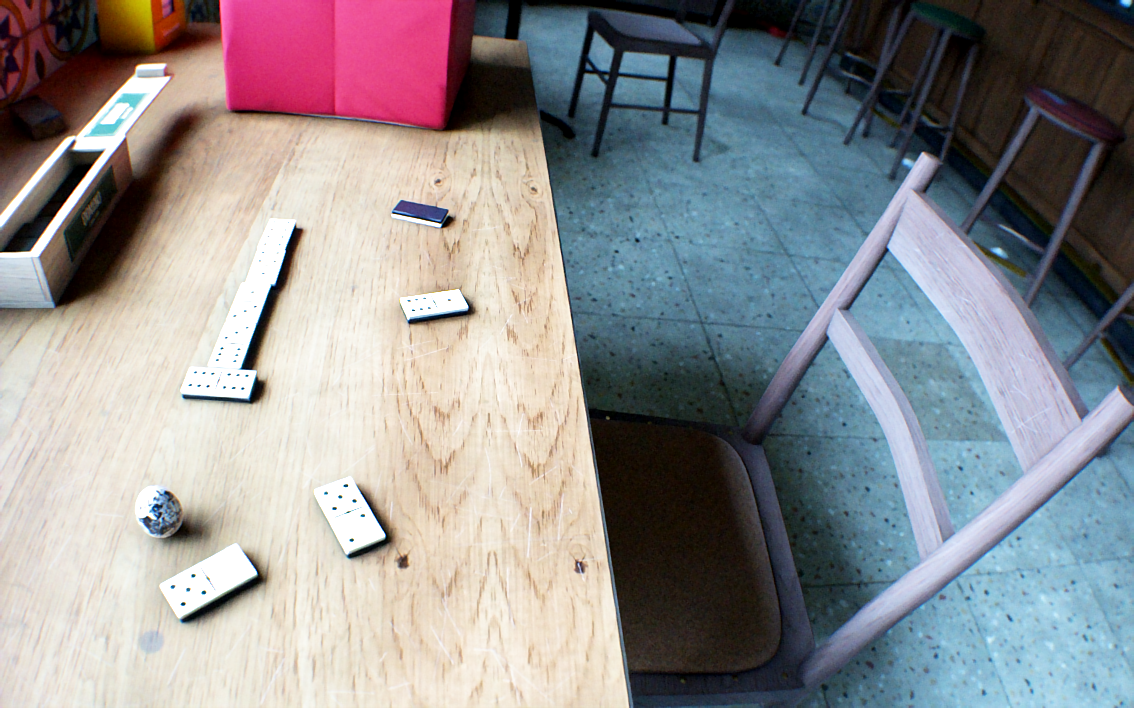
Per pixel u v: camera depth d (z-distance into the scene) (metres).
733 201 2.437
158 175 0.648
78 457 0.391
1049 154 2.543
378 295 0.552
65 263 0.499
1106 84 2.194
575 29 3.838
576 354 0.533
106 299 0.502
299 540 0.380
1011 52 2.722
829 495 1.465
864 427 1.646
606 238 2.108
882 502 1.470
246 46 0.716
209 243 0.573
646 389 1.634
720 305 1.935
